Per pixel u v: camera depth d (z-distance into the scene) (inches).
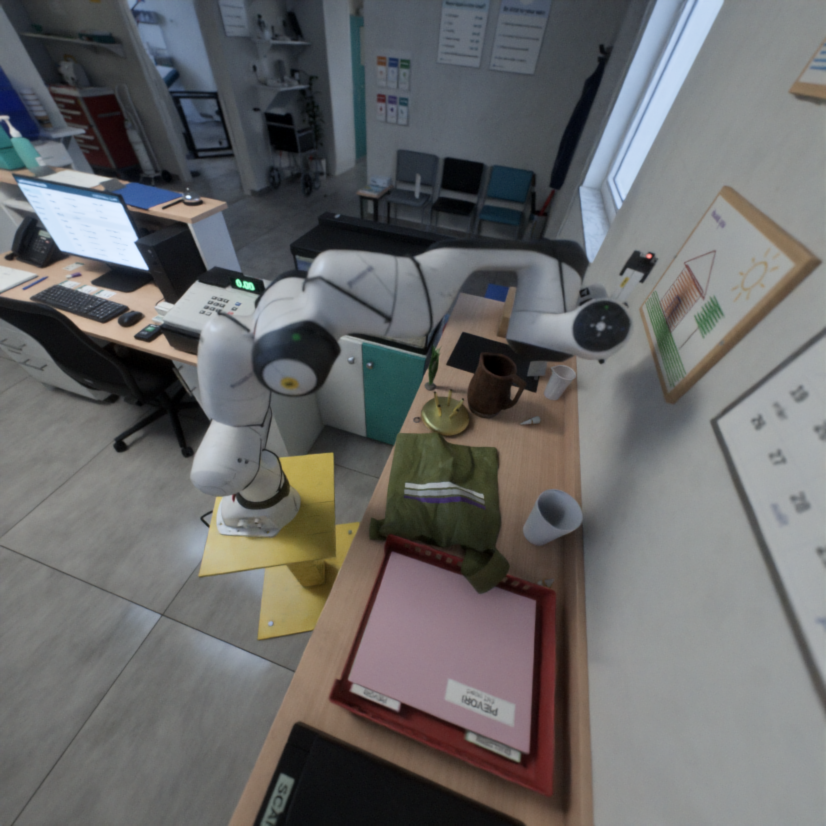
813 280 14.65
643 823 15.19
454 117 134.53
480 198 152.27
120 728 45.30
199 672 49.75
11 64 88.22
